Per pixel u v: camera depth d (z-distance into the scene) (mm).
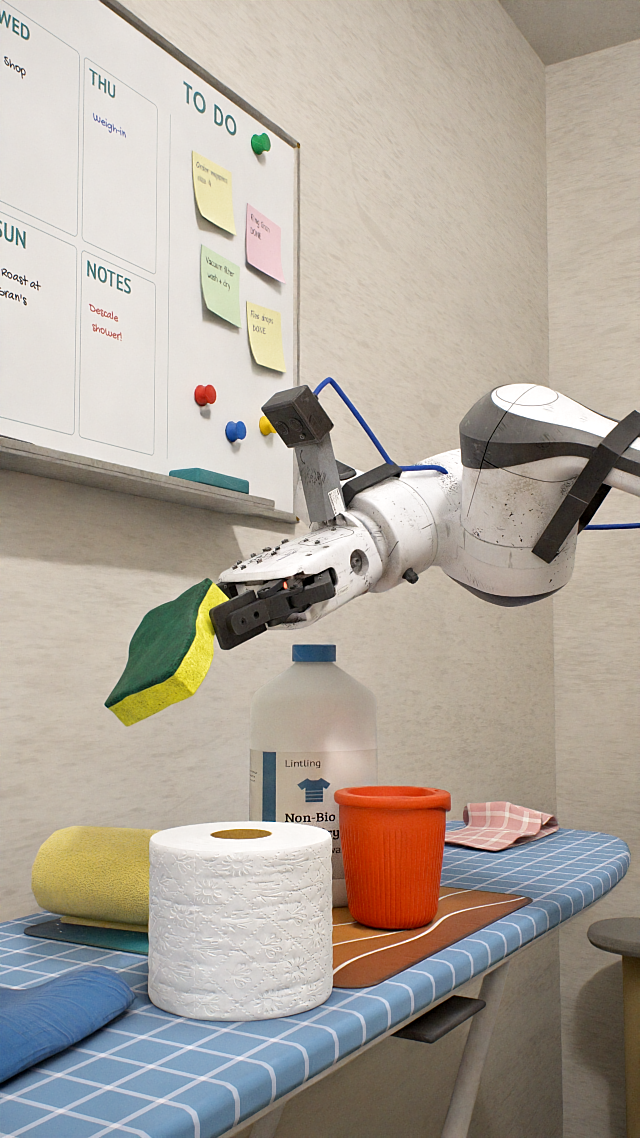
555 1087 2182
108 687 1113
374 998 717
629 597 2214
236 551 1316
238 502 1207
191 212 1249
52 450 965
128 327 1146
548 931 1003
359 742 989
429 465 948
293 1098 1374
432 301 1832
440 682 1799
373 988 738
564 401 864
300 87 1489
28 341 1023
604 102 2313
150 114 1193
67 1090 564
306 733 973
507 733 2044
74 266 1080
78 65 1098
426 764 1741
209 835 732
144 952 825
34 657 1027
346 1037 666
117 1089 565
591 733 2234
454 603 1861
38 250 1039
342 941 857
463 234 1958
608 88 2310
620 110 2294
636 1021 1927
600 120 2314
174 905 689
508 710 2053
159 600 1188
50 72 1064
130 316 1150
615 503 2241
